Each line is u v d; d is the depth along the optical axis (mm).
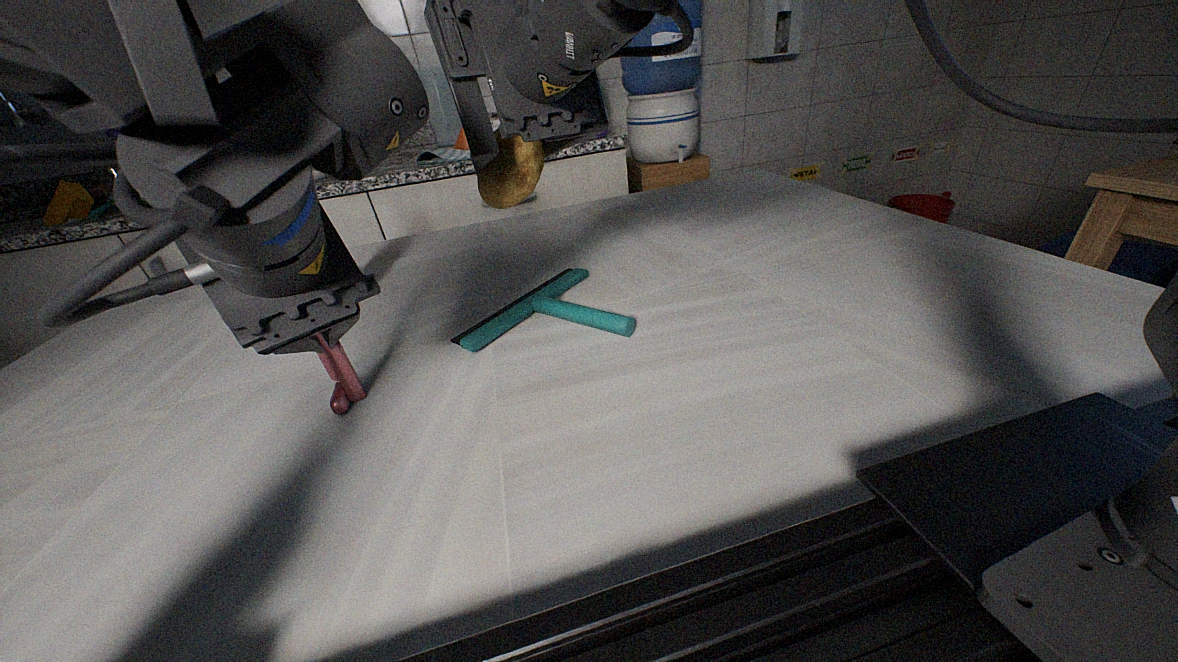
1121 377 361
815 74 1697
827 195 862
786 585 218
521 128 303
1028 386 365
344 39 188
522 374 466
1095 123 227
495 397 437
